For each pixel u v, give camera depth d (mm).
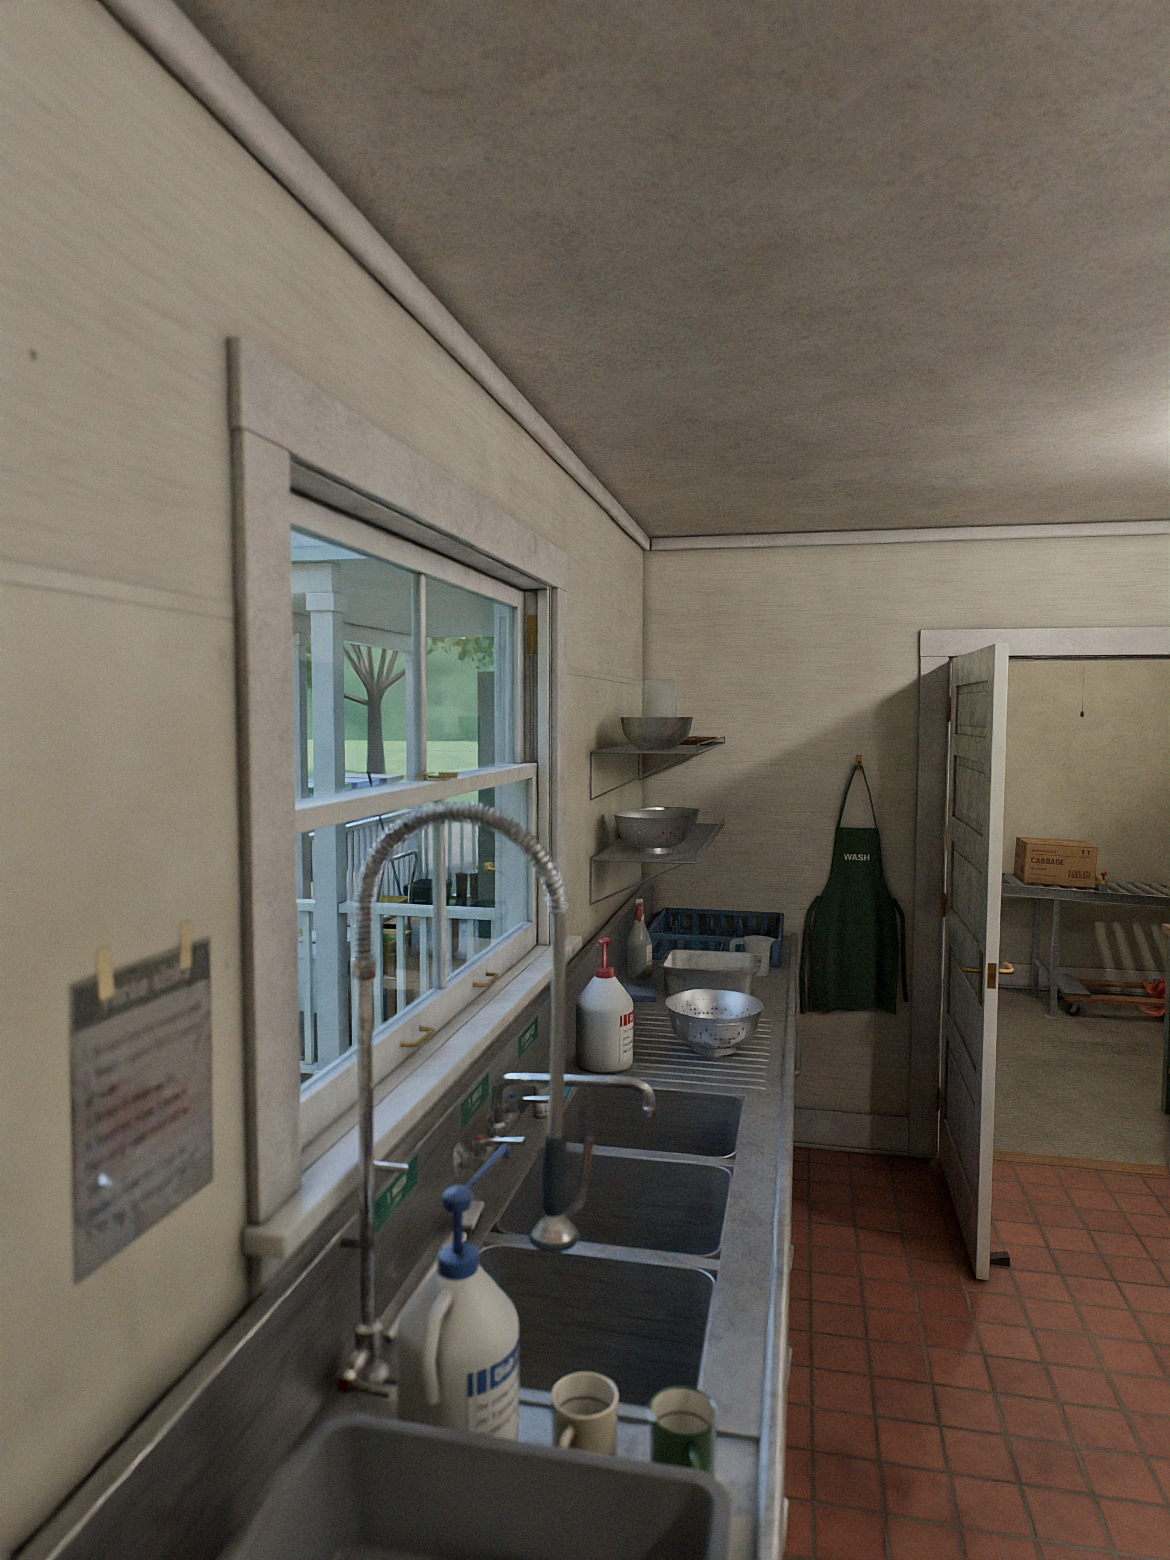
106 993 967
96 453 946
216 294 1133
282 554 1247
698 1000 2827
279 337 1269
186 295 1079
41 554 881
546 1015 2460
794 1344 2843
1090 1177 3870
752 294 1717
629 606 3821
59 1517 883
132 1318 1017
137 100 995
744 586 4056
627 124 1221
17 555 854
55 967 903
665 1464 1145
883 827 4001
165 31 991
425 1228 1679
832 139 1251
